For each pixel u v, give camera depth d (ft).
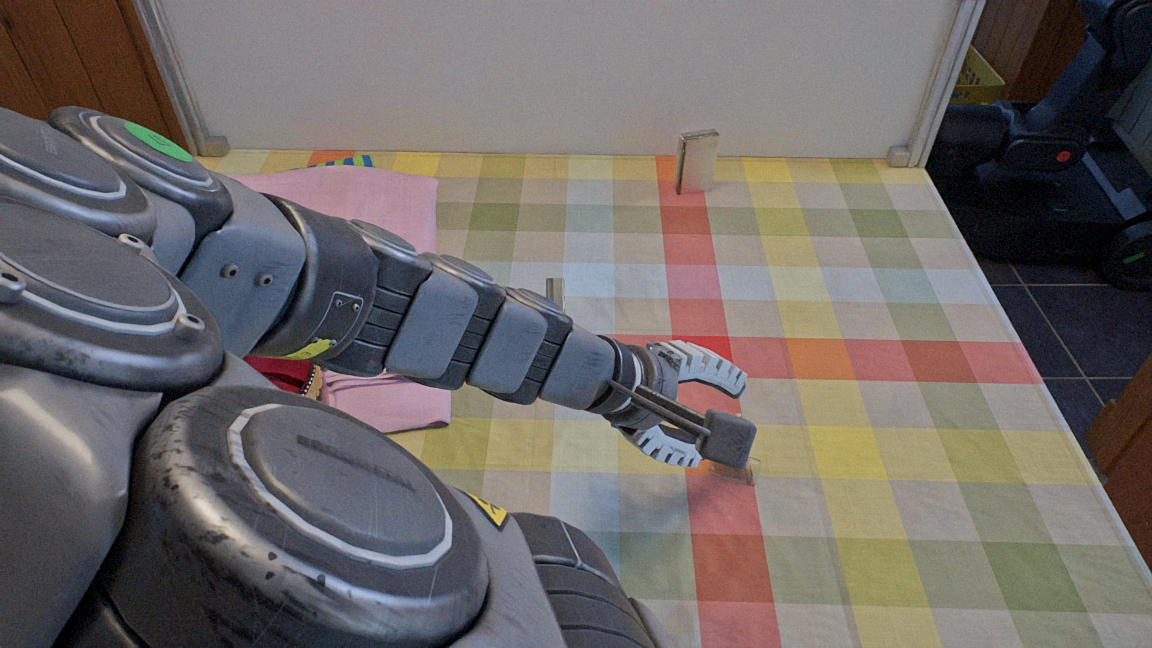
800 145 2.952
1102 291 6.817
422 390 2.072
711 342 2.257
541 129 2.936
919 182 2.863
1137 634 1.632
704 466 1.939
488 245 2.589
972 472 1.927
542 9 2.625
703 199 2.784
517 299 1.280
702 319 2.328
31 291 0.355
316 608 0.297
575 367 1.355
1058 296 6.769
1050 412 2.067
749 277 2.470
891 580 1.718
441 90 2.838
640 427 1.551
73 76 5.228
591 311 2.354
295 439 0.360
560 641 0.394
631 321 2.322
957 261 2.528
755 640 1.620
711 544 1.781
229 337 0.797
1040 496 1.877
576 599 0.456
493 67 2.772
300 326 0.855
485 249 2.574
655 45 2.700
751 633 1.630
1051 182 7.051
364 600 0.308
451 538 0.391
